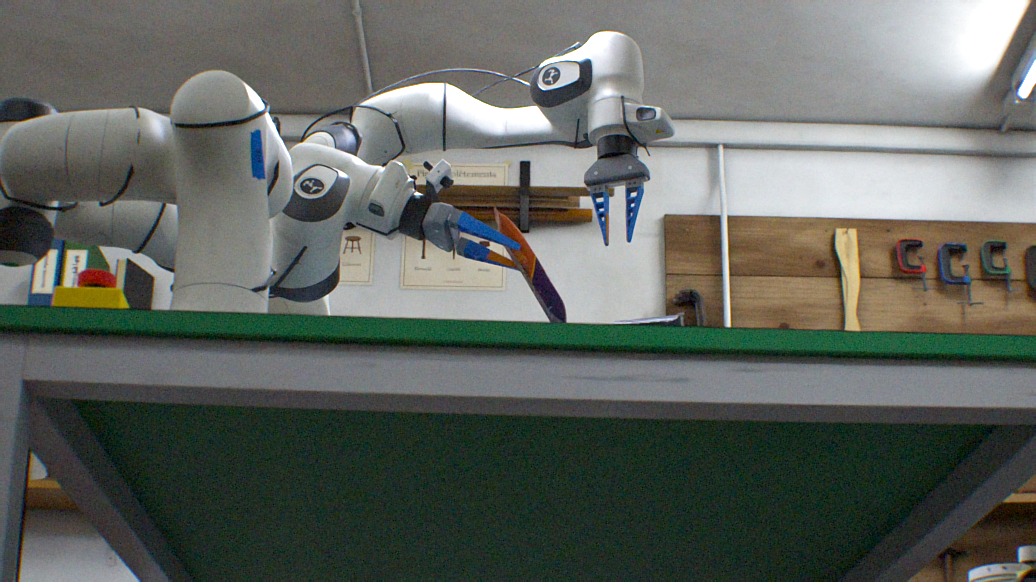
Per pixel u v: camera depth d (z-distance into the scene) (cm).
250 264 182.2
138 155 188.9
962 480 176.3
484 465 180.2
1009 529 439.4
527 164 483.1
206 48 450.3
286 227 214.6
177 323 144.1
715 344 145.4
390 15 434.0
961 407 145.2
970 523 184.5
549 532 208.0
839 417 147.7
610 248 473.5
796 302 465.1
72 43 447.1
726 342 145.5
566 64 254.6
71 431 162.1
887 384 145.7
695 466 179.4
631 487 187.7
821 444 171.5
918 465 178.9
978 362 146.8
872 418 147.9
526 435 169.6
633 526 204.6
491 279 469.6
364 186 220.0
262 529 210.2
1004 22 428.0
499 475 183.8
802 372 145.8
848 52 446.4
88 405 163.8
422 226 220.2
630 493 190.1
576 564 224.9
